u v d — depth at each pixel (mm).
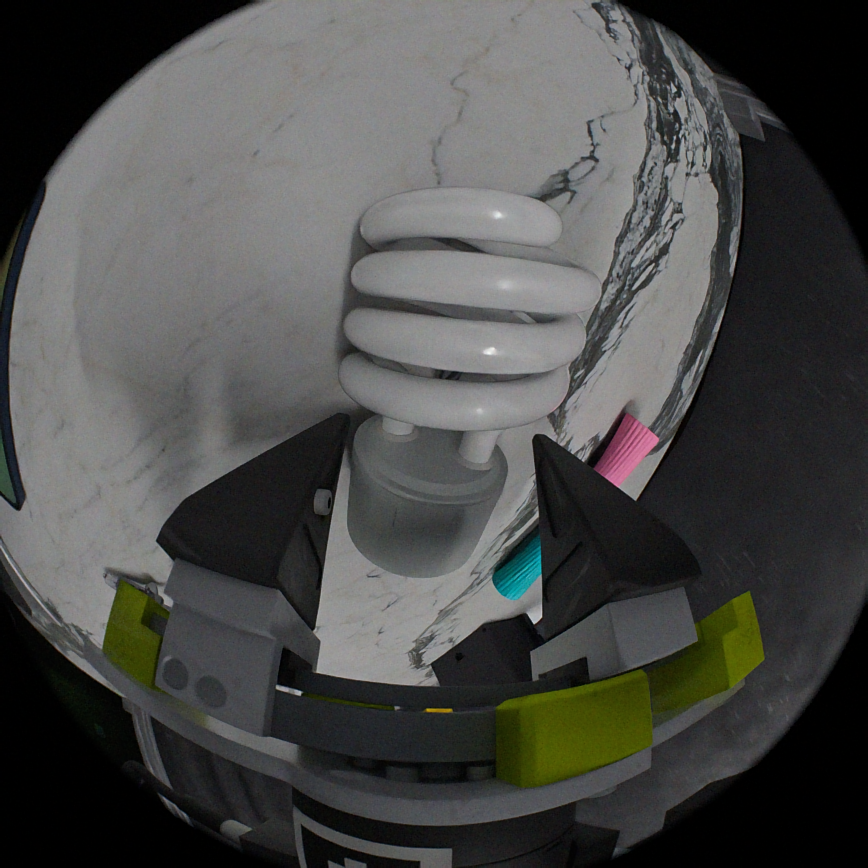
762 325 144
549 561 75
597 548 56
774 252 113
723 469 198
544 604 73
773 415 146
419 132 64
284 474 65
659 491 252
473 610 253
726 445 196
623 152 82
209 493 54
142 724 188
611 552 54
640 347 149
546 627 68
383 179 71
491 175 79
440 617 236
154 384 74
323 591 160
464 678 277
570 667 52
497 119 66
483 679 259
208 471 97
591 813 156
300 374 94
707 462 213
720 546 185
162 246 54
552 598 71
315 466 69
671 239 116
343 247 79
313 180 64
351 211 73
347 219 74
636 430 159
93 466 72
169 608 107
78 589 85
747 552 159
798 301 103
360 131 59
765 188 87
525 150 76
